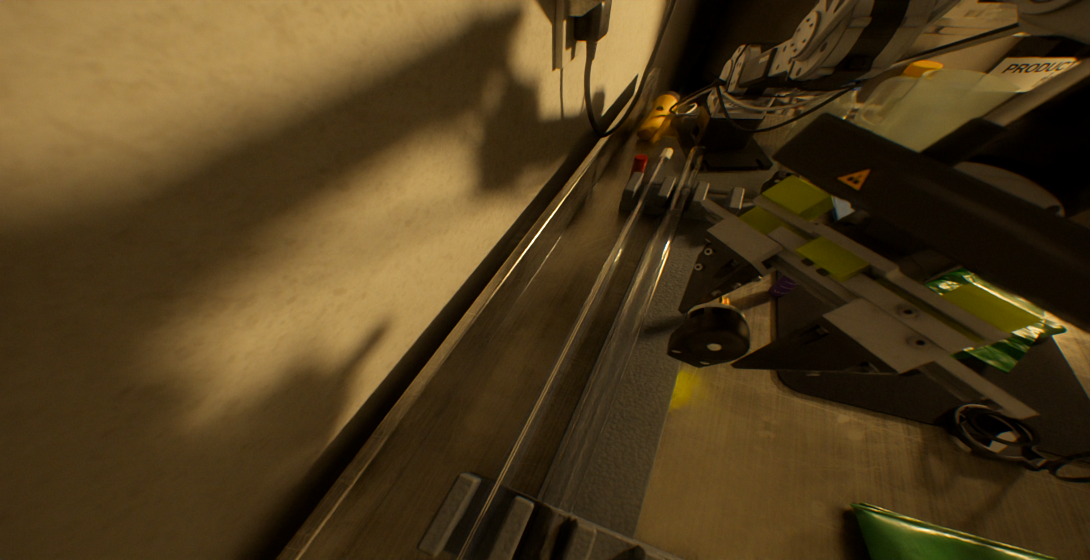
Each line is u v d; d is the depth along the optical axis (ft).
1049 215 0.347
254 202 0.485
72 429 0.403
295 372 0.673
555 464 0.979
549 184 1.609
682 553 0.865
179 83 0.371
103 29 0.313
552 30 1.062
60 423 0.392
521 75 1.001
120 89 0.336
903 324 0.535
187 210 0.420
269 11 0.416
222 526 0.659
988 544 0.806
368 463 0.807
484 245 1.228
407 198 0.767
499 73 0.898
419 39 0.629
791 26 2.795
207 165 0.421
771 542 0.872
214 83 0.397
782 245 0.684
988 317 0.534
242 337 0.547
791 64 1.164
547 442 1.046
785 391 1.121
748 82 1.469
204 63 0.382
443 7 0.650
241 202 0.470
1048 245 0.350
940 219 0.400
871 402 1.079
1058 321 1.250
